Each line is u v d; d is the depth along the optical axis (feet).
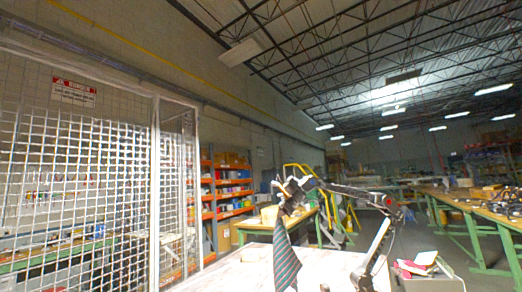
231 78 20.975
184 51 15.777
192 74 15.642
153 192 4.727
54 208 7.936
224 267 5.169
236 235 14.598
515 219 5.052
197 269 5.534
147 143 7.873
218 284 4.303
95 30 10.467
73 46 9.013
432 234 12.819
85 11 10.223
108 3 11.307
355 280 2.871
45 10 8.854
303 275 4.350
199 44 17.506
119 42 11.445
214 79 18.444
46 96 8.372
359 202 20.782
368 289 2.789
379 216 19.331
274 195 21.425
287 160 30.355
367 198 3.140
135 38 12.350
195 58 16.733
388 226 3.078
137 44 12.393
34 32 8.079
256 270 4.816
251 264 5.200
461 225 13.692
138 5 12.955
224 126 18.459
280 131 28.178
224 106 17.558
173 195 6.414
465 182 13.258
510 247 5.966
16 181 7.265
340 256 5.180
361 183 26.525
